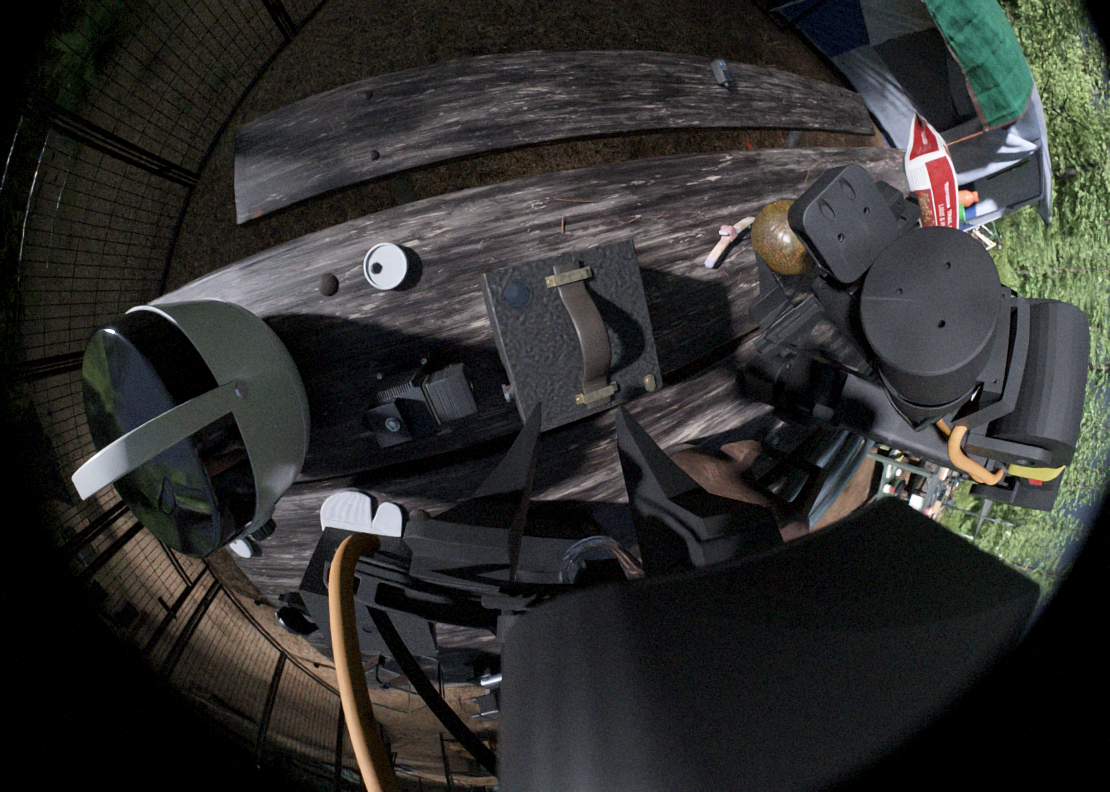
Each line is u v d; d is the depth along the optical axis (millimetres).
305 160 492
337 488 238
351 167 522
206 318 131
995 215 1742
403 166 552
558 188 309
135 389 63
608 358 177
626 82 691
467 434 277
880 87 1647
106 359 53
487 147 599
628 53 697
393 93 543
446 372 199
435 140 570
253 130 448
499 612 63
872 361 129
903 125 1803
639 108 697
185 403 79
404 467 277
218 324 138
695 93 750
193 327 113
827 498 319
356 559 61
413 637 153
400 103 548
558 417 186
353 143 522
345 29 868
